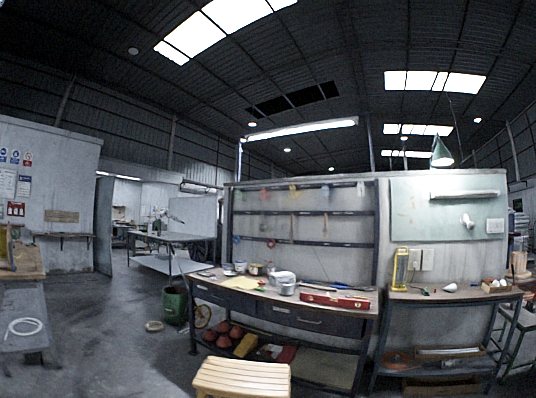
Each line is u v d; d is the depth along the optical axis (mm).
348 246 1577
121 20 3322
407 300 1009
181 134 8777
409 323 1230
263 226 1960
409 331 1214
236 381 741
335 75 6160
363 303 1020
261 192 2016
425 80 5017
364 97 7303
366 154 14392
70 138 3174
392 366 1020
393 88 6120
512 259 1530
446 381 815
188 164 9141
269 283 1606
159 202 9042
